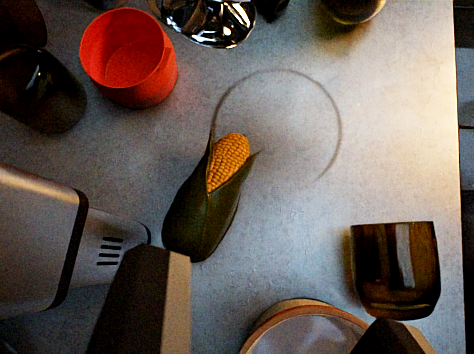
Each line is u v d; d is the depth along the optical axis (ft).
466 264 3.246
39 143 1.531
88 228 0.948
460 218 1.418
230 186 1.298
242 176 1.333
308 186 1.460
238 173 1.313
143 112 1.539
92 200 1.480
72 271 0.857
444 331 1.347
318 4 1.600
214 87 1.548
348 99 1.519
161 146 1.510
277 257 1.415
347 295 1.381
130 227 1.243
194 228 1.251
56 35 1.617
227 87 1.546
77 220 0.843
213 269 1.415
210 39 0.814
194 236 1.252
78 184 1.494
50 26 1.626
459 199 1.430
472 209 3.328
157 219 1.457
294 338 1.337
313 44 1.568
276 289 1.394
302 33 1.578
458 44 4.217
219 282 1.406
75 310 1.406
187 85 1.554
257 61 1.563
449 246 1.400
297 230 1.431
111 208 1.471
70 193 0.811
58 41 1.612
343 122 1.502
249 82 1.547
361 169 1.465
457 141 1.472
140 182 1.486
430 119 1.491
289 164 1.478
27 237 0.683
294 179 1.467
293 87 1.536
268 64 1.558
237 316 1.382
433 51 1.543
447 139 1.474
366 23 1.576
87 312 1.403
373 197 1.443
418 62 1.537
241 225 1.442
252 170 1.479
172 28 0.805
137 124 1.531
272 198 1.456
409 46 1.551
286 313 0.967
